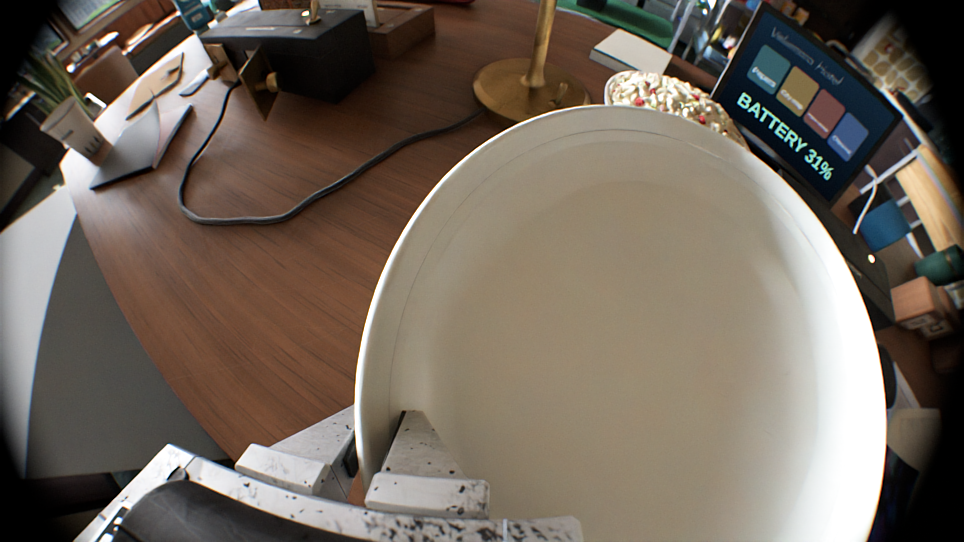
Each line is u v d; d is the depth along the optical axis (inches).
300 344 8.39
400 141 11.19
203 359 7.93
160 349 7.88
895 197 39.24
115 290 8.62
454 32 15.53
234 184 10.75
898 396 7.02
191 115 13.13
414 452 3.22
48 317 10.81
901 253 11.13
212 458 25.86
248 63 9.70
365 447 3.32
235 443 7.01
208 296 8.80
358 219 10.07
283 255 9.50
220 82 14.41
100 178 11.08
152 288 8.78
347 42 10.75
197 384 7.58
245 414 7.41
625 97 10.15
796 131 9.84
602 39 16.27
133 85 16.59
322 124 12.01
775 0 31.14
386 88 12.99
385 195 10.46
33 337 9.71
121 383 16.90
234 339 8.29
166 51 87.73
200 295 8.80
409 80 13.25
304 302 8.90
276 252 9.53
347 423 3.68
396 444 3.35
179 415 23.34
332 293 9.04
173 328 8.24
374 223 10.01
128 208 10.40
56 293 11.82
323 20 10.00
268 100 11.91
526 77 11.75
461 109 12.33
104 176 11.12
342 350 8.39
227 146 11.73
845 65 6.59
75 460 9.87
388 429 3.83
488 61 14.08
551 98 11.68
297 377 8.00
